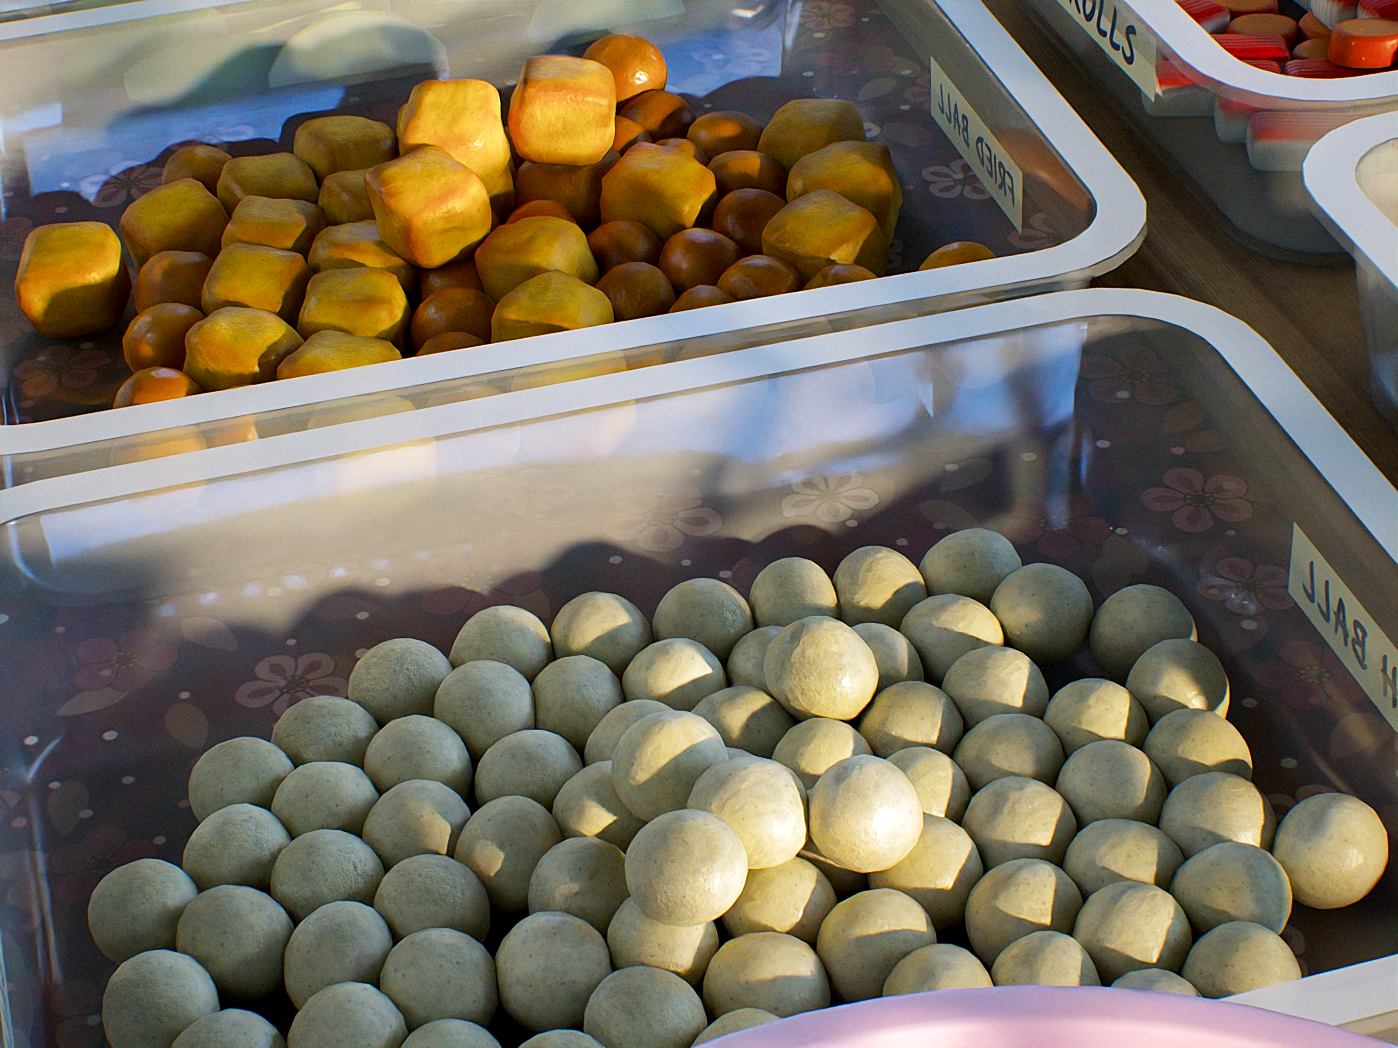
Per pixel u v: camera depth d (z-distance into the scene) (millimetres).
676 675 731
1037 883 660
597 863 670
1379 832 674
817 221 915
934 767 693
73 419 765
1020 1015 508
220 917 661
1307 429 734
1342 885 669
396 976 645
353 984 640
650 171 937
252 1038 630
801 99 990
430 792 693
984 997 512
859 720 725
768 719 718
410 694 736
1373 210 766
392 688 736
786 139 970
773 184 957
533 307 871
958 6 956
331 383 774
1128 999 510
